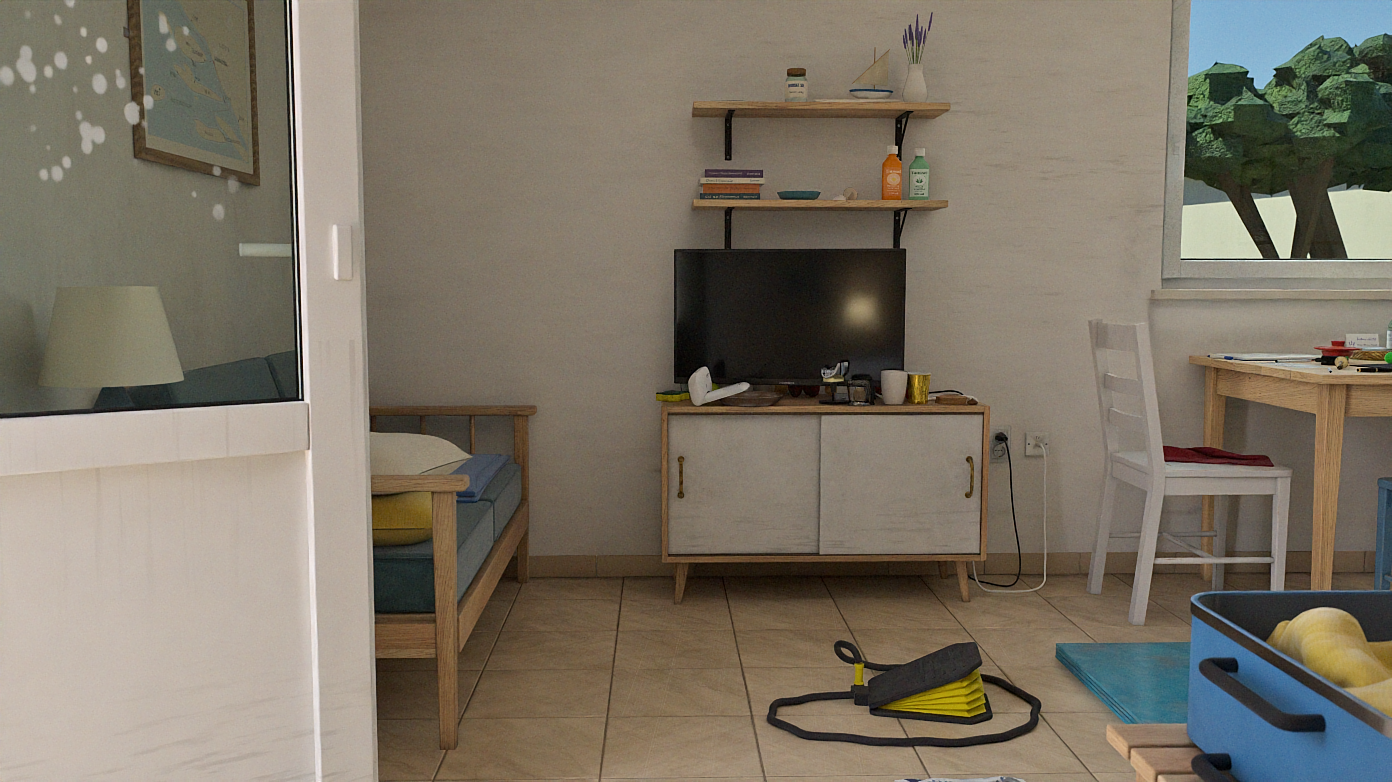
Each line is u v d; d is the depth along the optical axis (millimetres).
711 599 3698
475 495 3133
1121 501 4007
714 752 2500
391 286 3859
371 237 3842
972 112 3863
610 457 3938
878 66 3759
